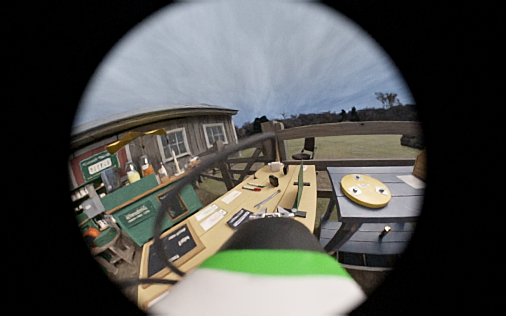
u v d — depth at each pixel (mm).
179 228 255
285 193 401
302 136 658
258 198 425
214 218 332
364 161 309
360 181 204
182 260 115
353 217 126
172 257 116
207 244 199
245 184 613
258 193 469
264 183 562
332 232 383
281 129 795
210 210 393
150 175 680
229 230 260
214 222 307
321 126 512
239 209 373
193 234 227
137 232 359
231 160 1522
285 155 866
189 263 118
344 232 167
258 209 347
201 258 143
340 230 207
